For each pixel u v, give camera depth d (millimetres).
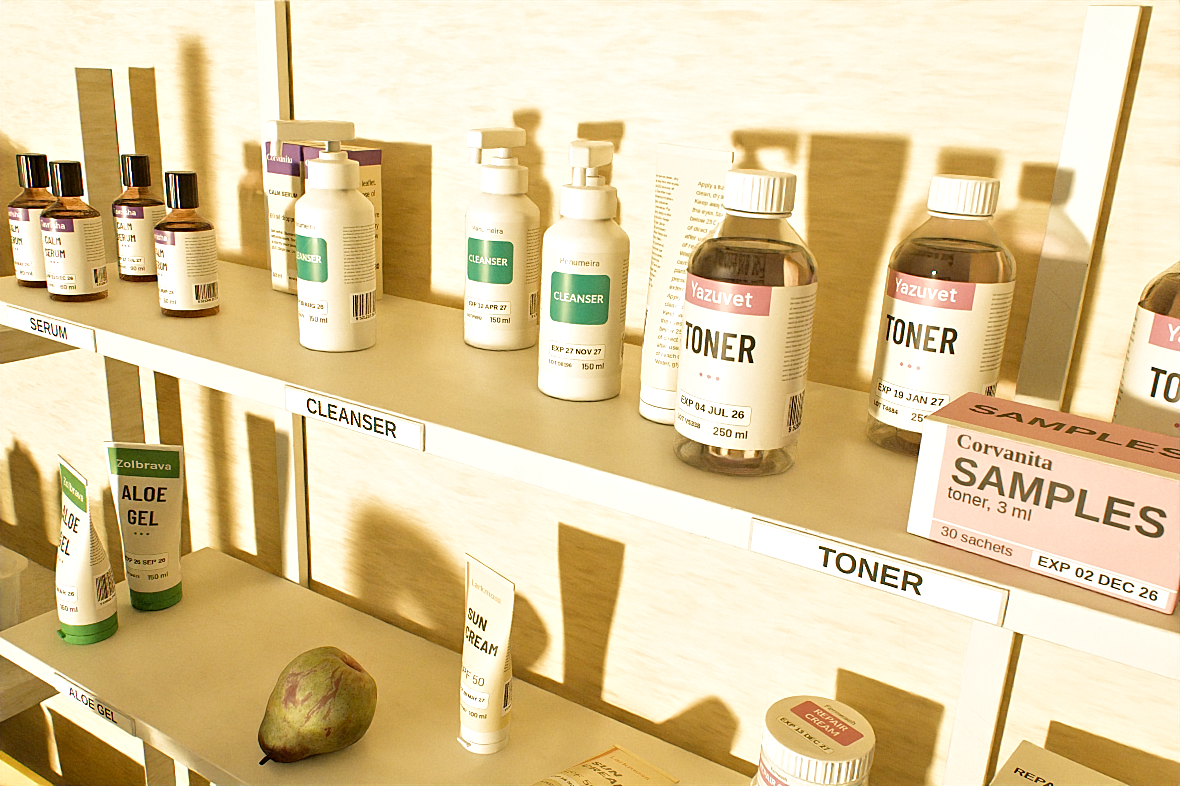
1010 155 548
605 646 786
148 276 821
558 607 803
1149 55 503
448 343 666
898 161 581
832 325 626
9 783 1214
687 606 735
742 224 642
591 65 675
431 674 822
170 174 674
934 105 564
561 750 737
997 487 385
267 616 895
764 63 610
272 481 965
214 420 992
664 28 640
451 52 734
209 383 605
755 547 424
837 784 588
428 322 719
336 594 952
